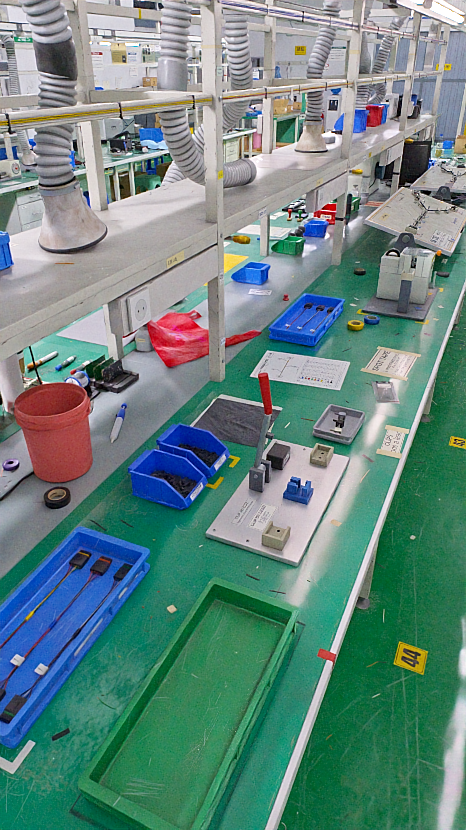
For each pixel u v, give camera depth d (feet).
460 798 5.132
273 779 2.794
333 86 7.690
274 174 7.741
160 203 6.170
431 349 6.961
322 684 3.218
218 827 2.619
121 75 37.530
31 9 3.769
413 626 6.696
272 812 2.670
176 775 2.786
